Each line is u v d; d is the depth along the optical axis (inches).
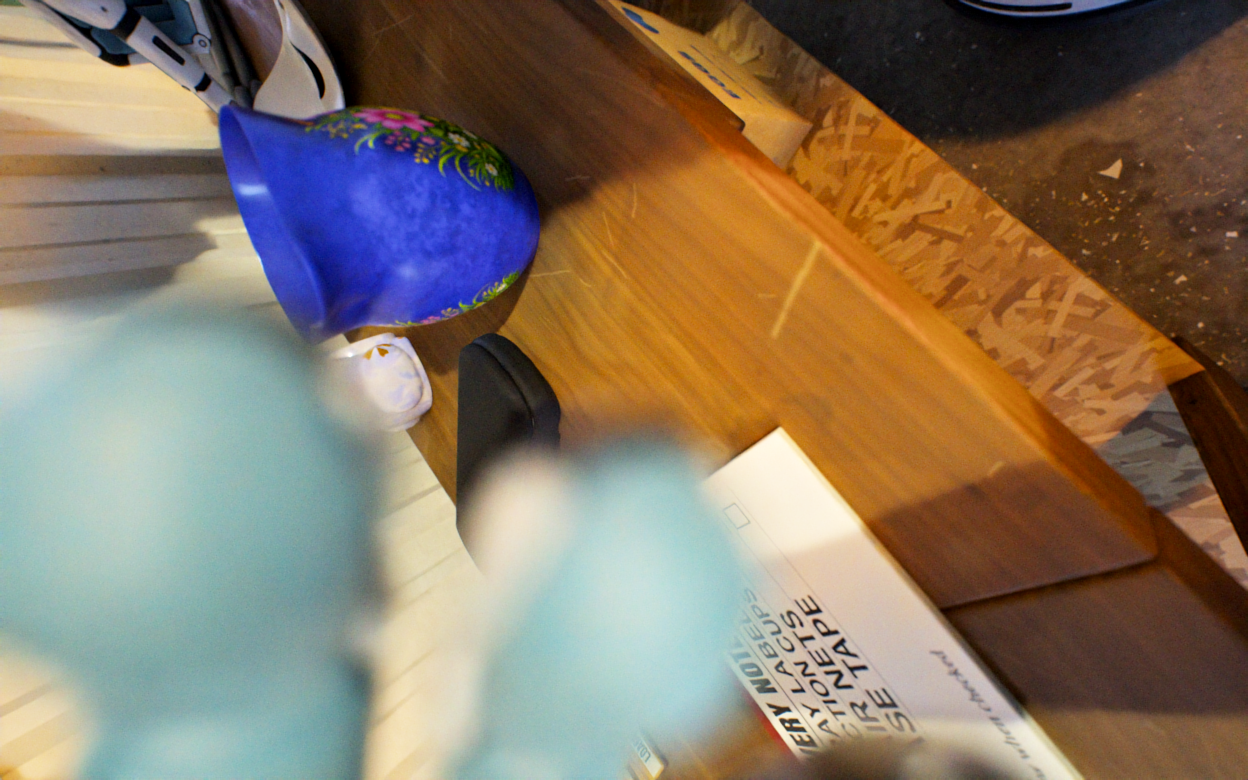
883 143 27.62
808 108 29.67
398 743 16.25
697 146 6.69
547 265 10.07
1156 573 4.87
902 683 7.34
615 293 8.93
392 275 7.19
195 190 25.90
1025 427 5.28
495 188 8.13
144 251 22.70
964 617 6.46
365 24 11.64
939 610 6.78
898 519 6.62
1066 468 5.12
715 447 8.57
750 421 7.80
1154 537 5.19
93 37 9.90
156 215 24.11
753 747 11.27
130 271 21.14
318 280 5.64
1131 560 4.97
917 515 6.40
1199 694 4.98
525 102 8.76
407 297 7.68
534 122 8.78
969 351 5.99
